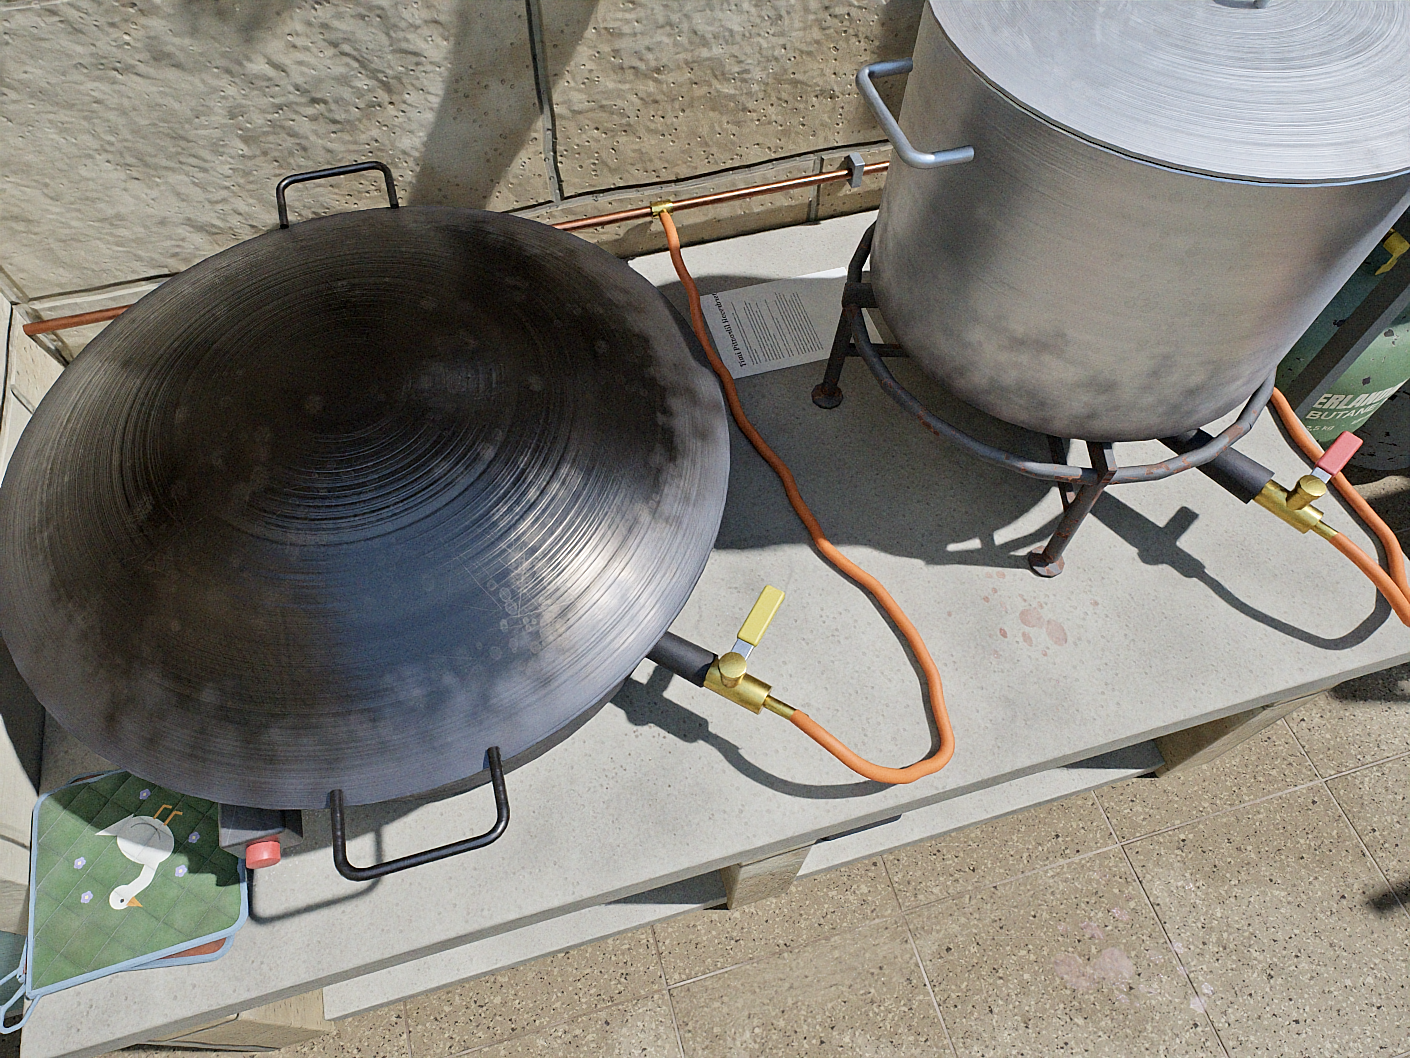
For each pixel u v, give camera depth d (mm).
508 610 615
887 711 800
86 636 616
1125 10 573
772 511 904
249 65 788
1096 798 1222
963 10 591
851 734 789
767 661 823
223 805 643
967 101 595
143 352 719
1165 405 699
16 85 751
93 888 703
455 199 955
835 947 1127
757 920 1142
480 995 1098
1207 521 900
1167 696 808
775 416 963
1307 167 517
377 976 1072
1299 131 526
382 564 609
